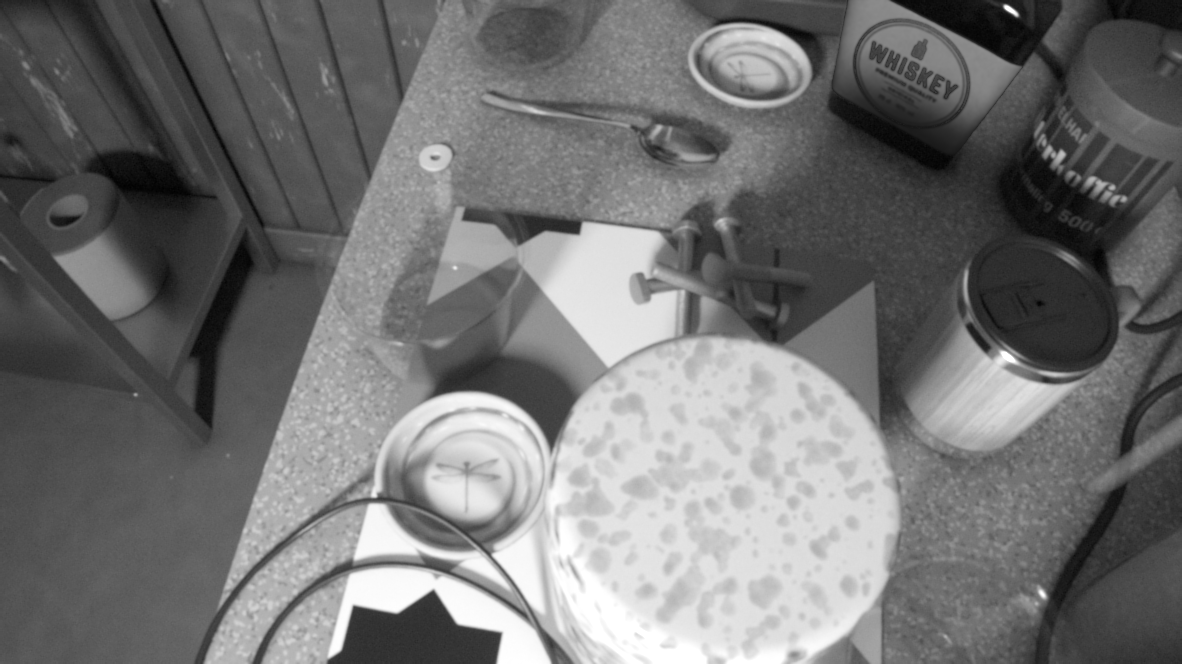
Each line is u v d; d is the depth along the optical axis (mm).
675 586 250
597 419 279
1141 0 639
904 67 522
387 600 407
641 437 276
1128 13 664
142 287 1302
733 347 295
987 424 409
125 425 1434
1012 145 587
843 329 495
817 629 244
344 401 468
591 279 511
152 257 1311
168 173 1434
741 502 265
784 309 483
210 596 1280
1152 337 500
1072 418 469
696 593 249
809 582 251
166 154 1384
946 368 404
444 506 425
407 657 393
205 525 1342
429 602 407
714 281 455
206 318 1556
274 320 1556
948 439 437
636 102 597
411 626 401
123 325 1314
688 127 585
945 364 404
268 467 446
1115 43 454
